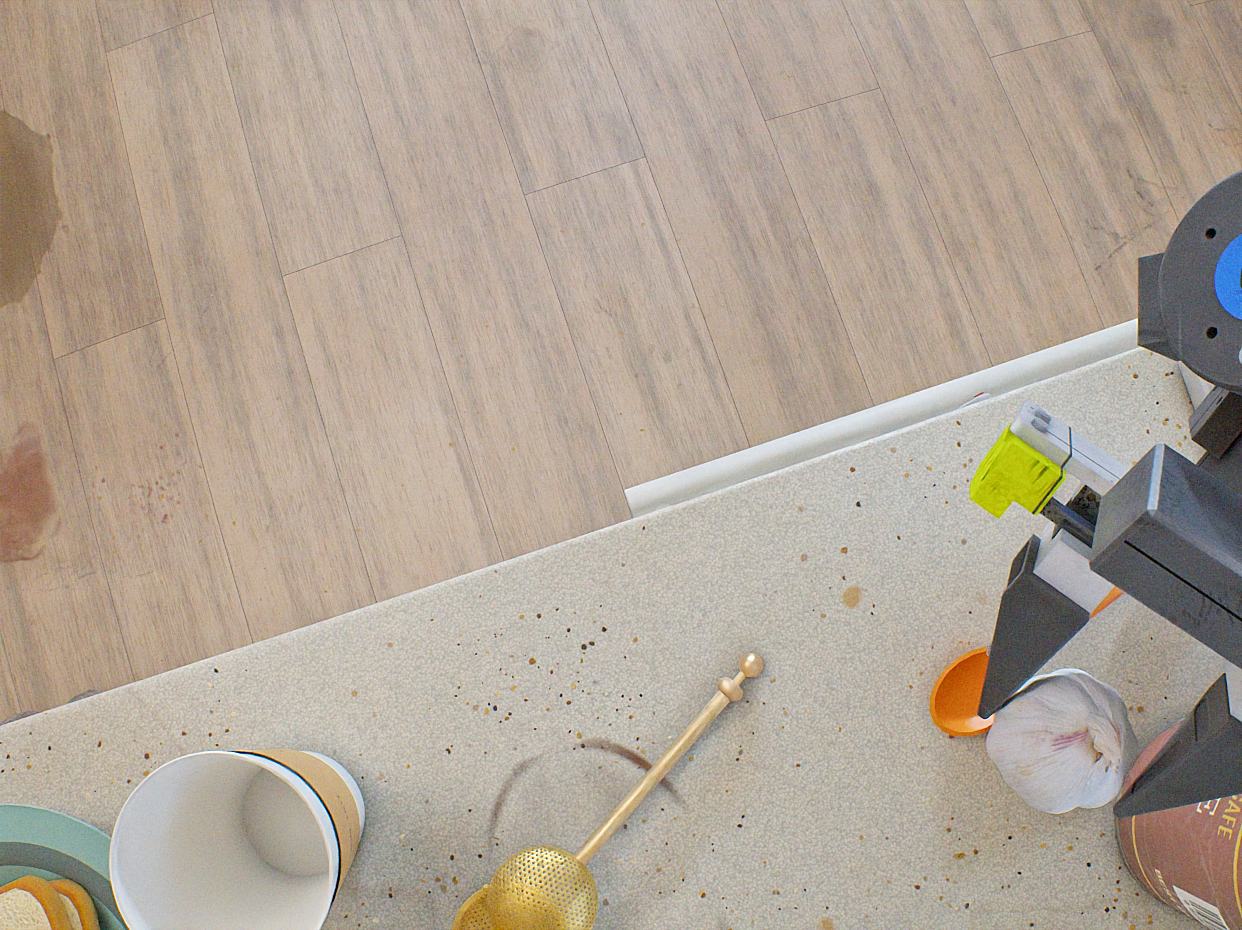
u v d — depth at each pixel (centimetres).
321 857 48.5
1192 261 25.0
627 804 47.7
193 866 43.5
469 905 46.9
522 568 50.6
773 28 151.6
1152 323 26.2
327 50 151.3
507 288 146.5
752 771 49.4
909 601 50.4
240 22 152.1
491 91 150.3
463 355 145.3
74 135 149.9
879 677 49.9
